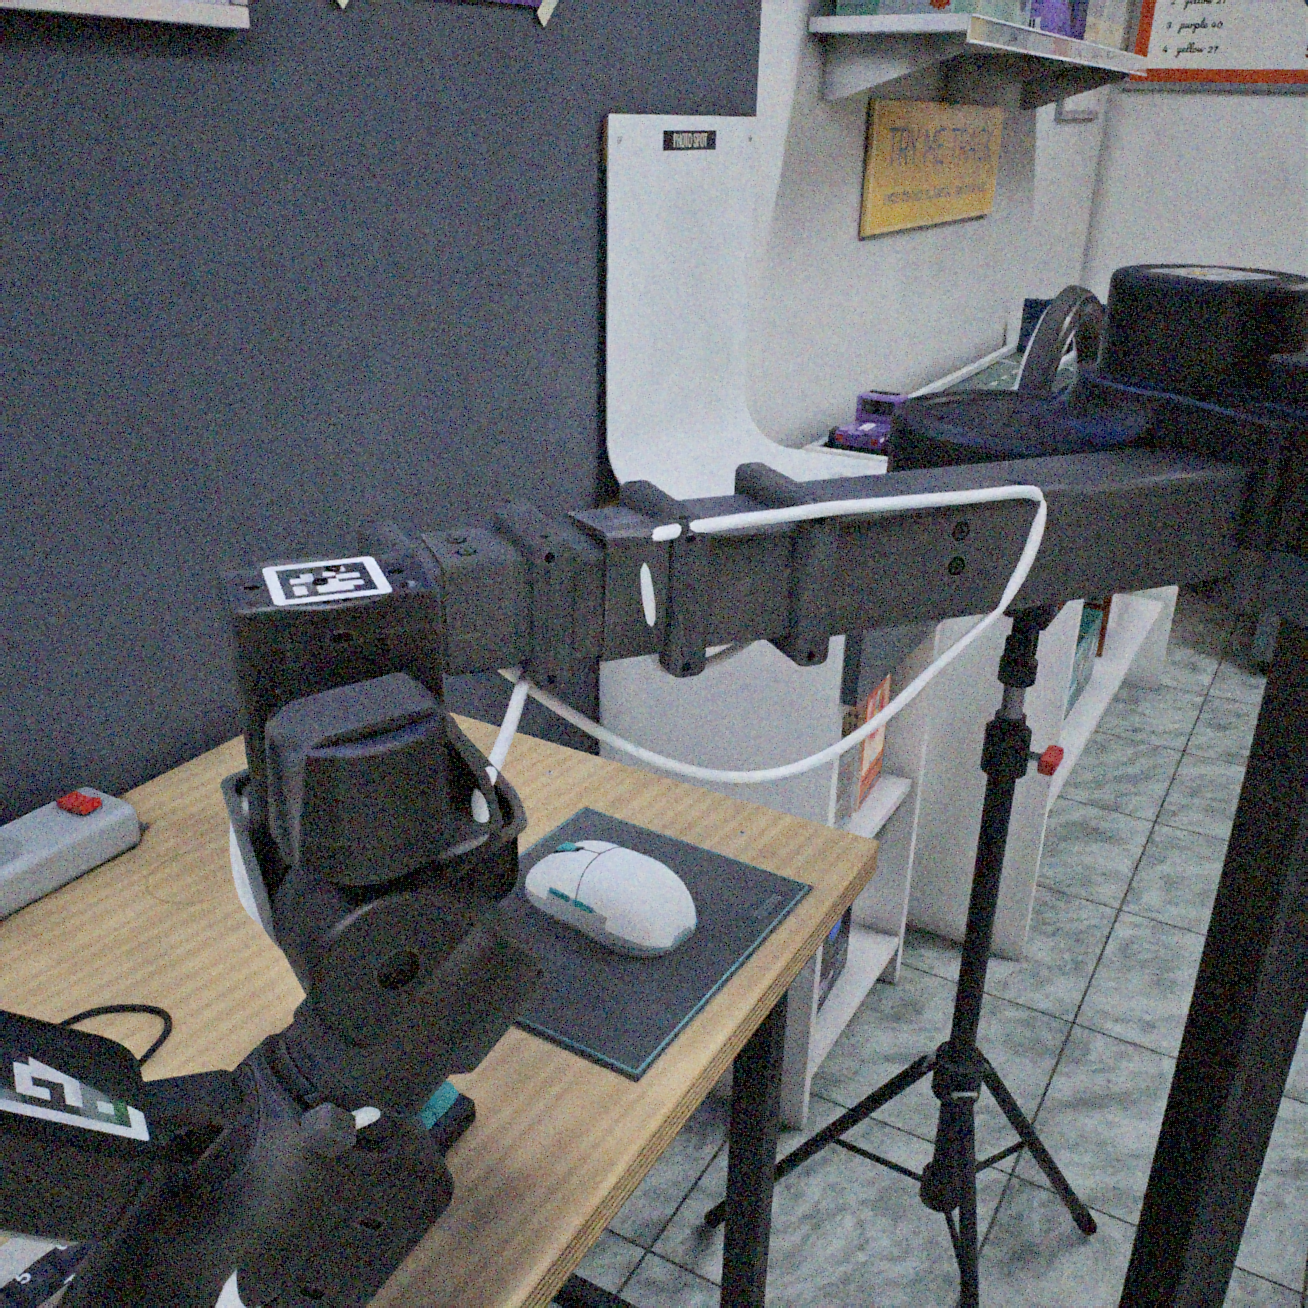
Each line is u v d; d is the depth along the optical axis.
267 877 0.356
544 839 0.886
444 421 1.182
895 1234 1.479
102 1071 0.319
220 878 0.840
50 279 0.806
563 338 1.323
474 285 1.177
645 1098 0.659
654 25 1.345
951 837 1.951
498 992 0.339
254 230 0.939
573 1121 0.643
